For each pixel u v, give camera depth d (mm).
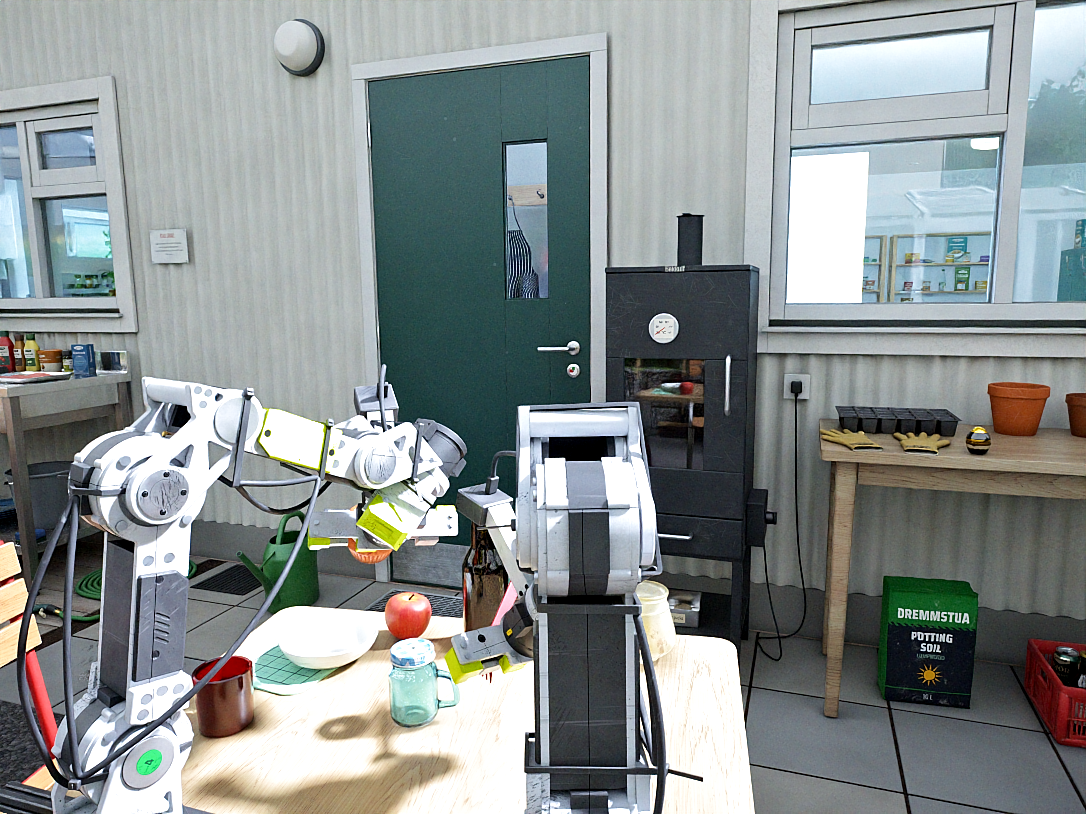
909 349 2401
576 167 2689
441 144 2846
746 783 752
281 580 582
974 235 8240
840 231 3288
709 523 2231
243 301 3260
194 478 556
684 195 2590
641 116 2598
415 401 3046
